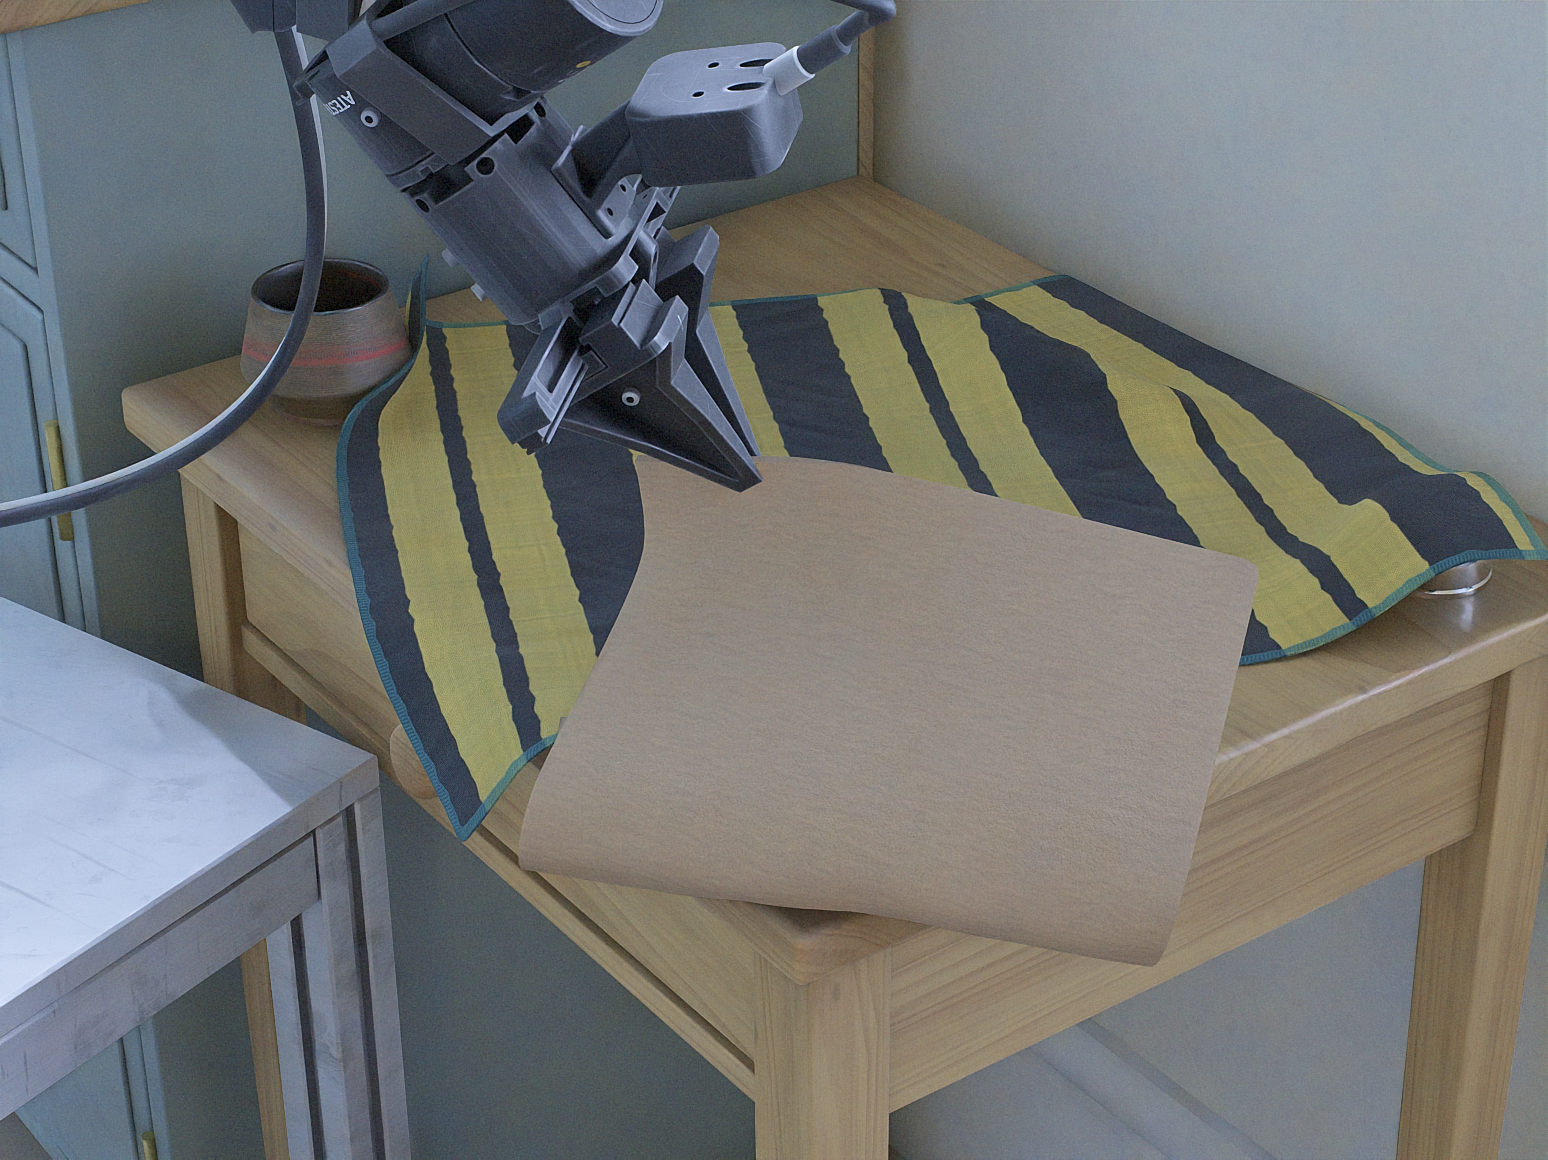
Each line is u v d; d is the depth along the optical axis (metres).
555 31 0.966
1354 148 1.403
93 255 1.411
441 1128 1.762
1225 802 1.206
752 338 1.457
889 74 1.674
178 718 1.368
